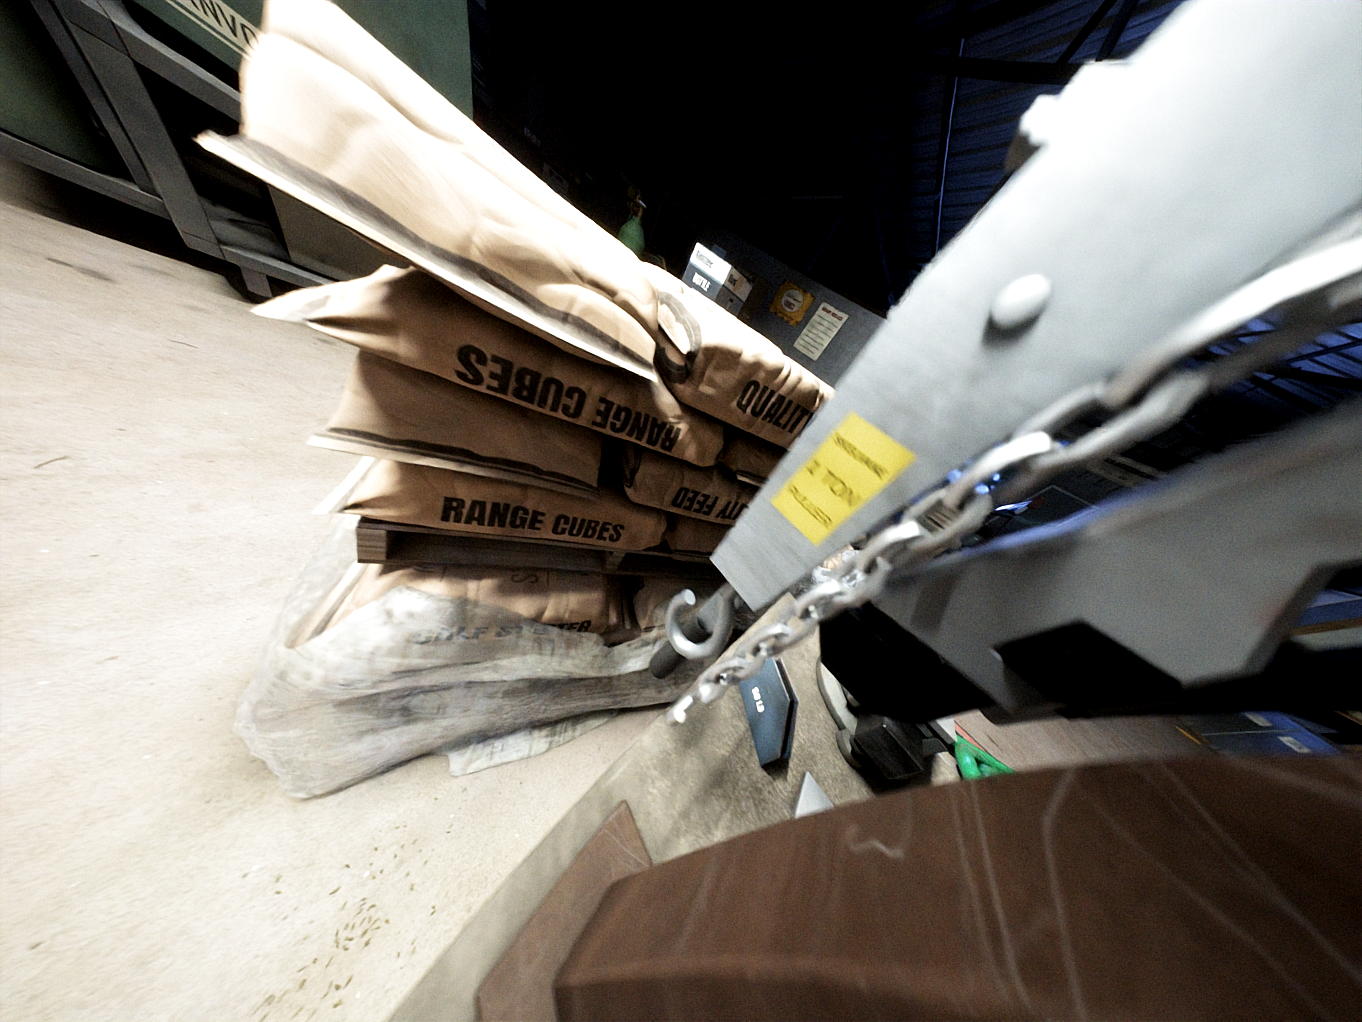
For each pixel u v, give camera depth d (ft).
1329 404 19.556
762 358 1.852
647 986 0.474
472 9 13.546
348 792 2.386
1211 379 0.303
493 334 1.428
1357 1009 0.178
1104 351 0.342
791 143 15.787
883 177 15.702
